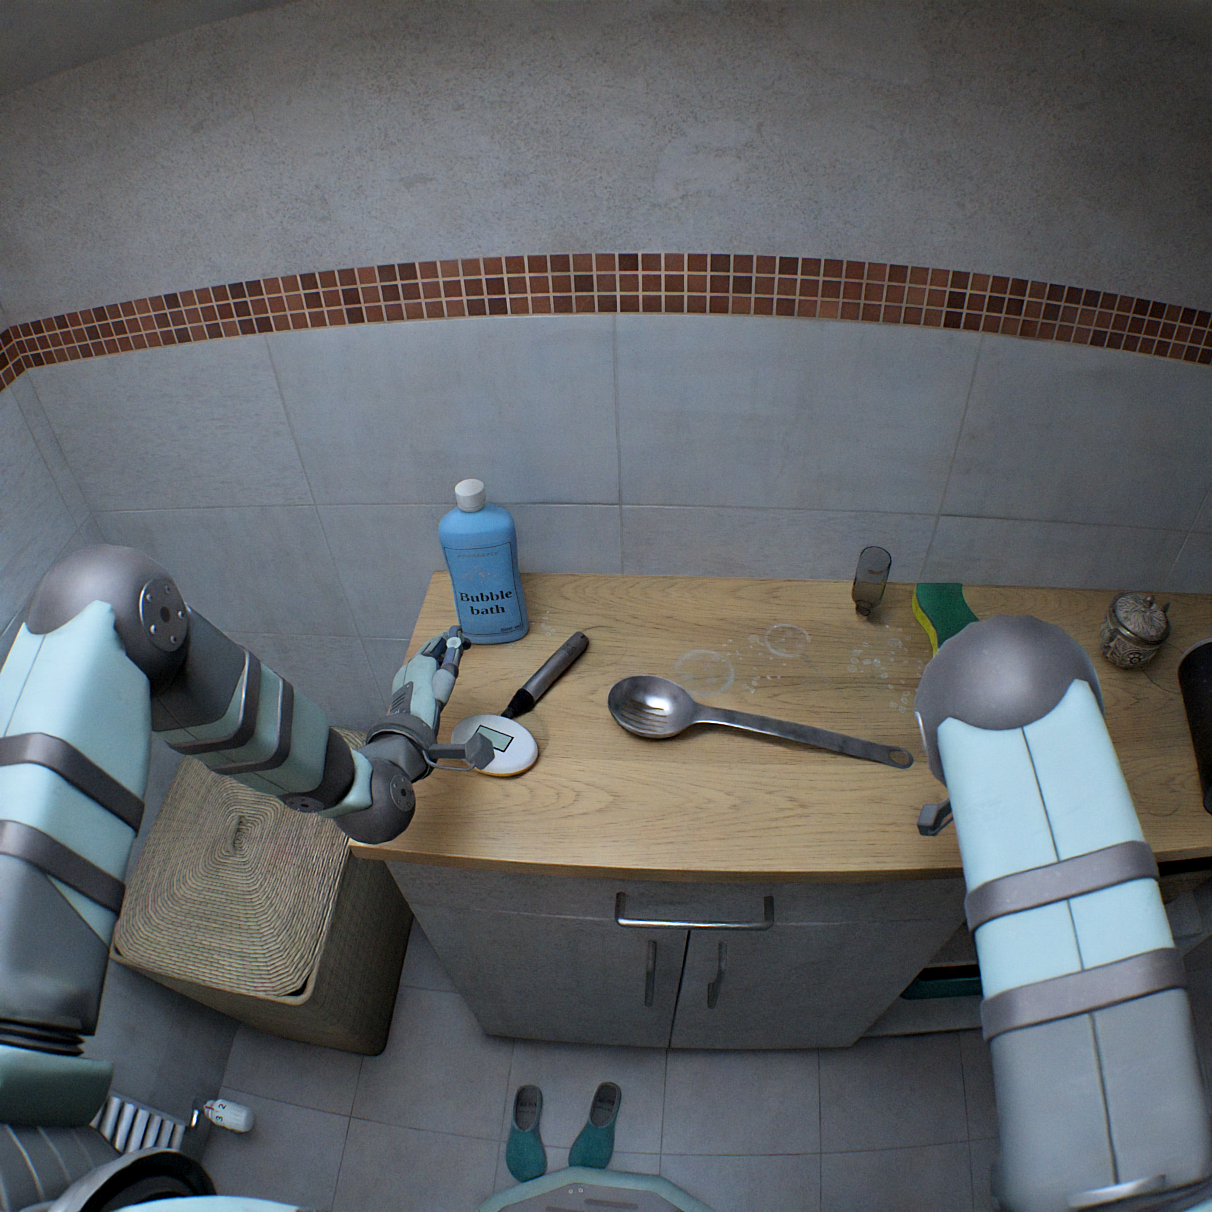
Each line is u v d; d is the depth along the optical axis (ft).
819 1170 3.793
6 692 1.010
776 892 2.583
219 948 3.222
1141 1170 0.507
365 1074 4.399
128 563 1.172
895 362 2.554
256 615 3.799
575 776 2.649
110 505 3.359
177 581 3.683
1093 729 0.871
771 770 2.613
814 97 1.982
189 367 2.810
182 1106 3.804
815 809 2.486
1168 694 2.667
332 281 2.537
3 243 2.428
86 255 2.485
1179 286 2.152
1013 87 1.833
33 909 0.807
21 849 0.821
